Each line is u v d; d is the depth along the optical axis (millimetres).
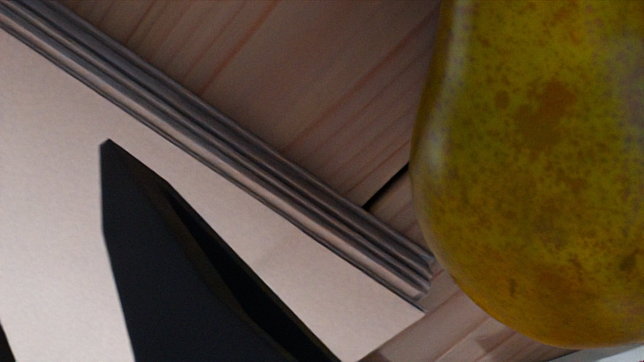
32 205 454
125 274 158
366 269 435
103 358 500
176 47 416
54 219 456
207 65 417
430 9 383
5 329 503
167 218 162
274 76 413
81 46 414
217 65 416
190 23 408
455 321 463
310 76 410
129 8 410
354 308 446
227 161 422
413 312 440
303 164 434
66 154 434
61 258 468
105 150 177
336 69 405
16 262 476
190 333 145
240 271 172
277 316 169
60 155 434
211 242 174
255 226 433
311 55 404
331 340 459
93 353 499
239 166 424
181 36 412
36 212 456
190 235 164
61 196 447
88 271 469
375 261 433
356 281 437
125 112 415
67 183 442
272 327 169
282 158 432
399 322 444
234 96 423
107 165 174
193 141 419
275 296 173
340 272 436
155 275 155
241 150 426
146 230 161
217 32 408
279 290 449
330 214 435
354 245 432
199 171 424
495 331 462
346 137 422
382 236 440
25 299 488
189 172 425
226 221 435
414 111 408
